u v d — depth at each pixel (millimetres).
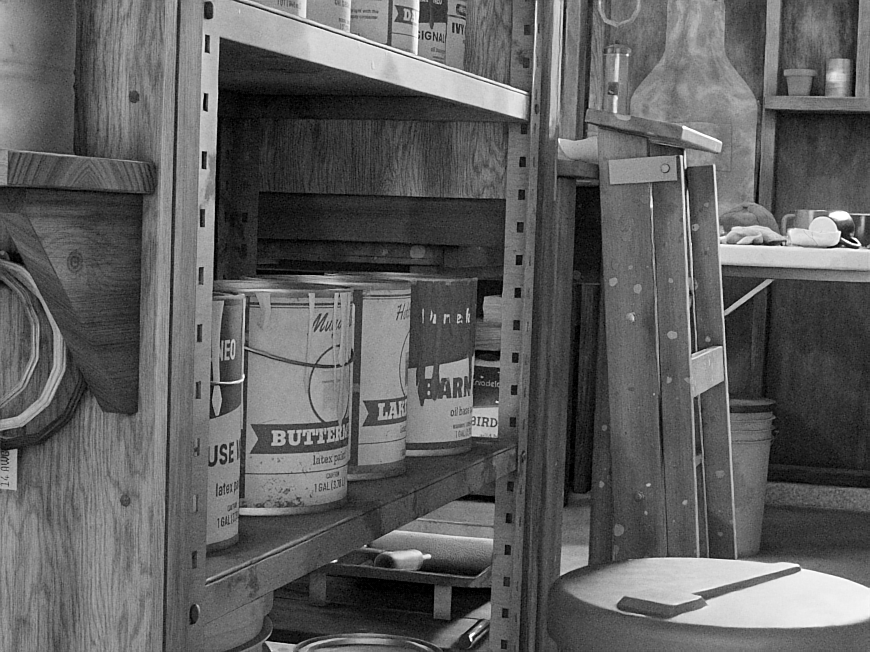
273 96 2021
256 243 2053
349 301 1449
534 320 1963
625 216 2106
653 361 2097
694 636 1581
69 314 962
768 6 4752
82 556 1056
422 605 2328
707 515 2411
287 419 1402
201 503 1127
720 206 4876
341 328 1437
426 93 1552
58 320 969
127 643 1050
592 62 4777
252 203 2052
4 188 905
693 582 1779
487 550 2494
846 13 4773
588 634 1648
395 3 1567
